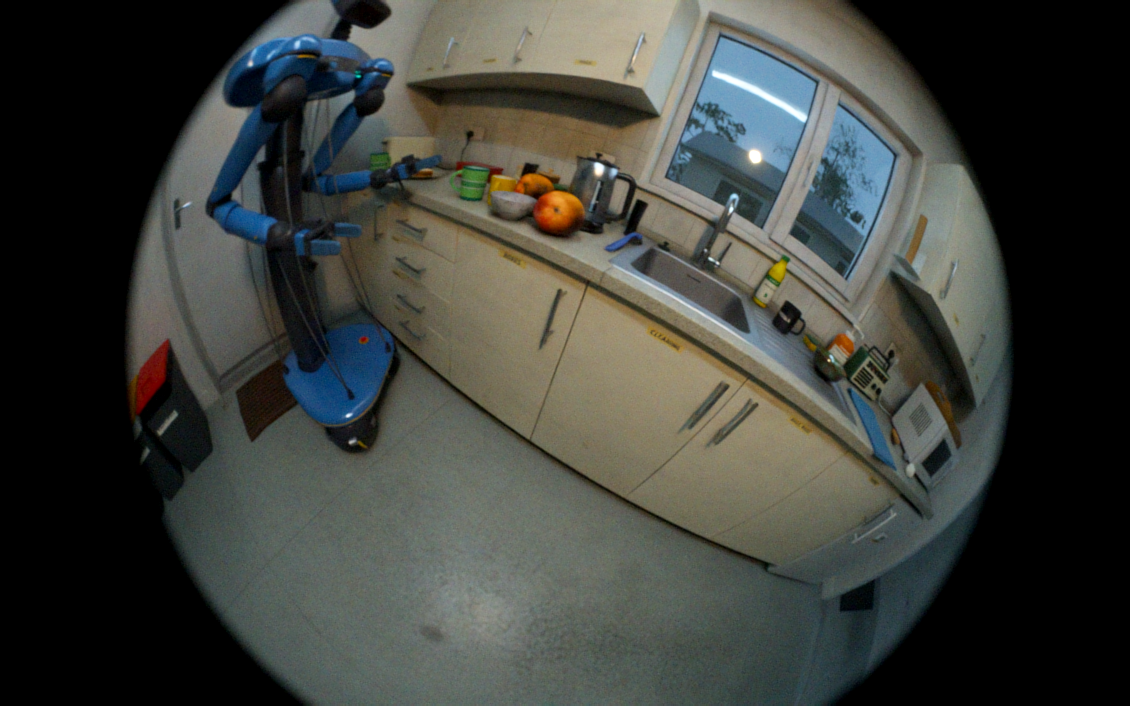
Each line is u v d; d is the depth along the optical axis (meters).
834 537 0.590
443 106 1.113
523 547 0.856
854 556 0.549
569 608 0.703
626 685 0.447
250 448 0.596
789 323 0.736
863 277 0.698
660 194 0.938
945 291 0.243
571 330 0.746
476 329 0.928
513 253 0.715
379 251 1.028
